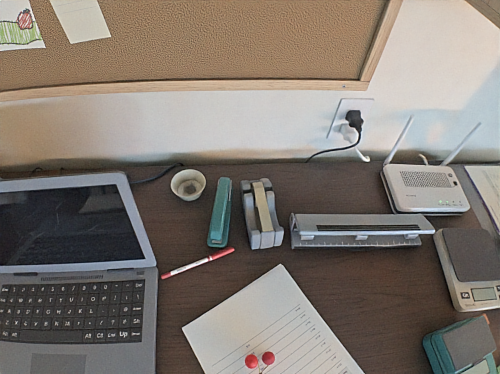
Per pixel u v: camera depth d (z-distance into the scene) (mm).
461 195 590
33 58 414
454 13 402
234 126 591
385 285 501
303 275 510
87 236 425
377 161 686
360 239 533
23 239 413
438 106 572
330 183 639
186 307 469
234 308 468
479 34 430
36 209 377
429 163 689
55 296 452
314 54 453
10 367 373
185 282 495
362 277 510
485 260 498
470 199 650
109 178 360
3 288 450
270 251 536
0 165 637
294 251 537
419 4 393
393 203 593
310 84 492
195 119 568
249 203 545
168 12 383
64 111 524
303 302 477
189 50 434
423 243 554
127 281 477
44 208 378
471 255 505
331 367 416
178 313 463
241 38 424
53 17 366
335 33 423
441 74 503
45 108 513
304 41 433
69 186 360
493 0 248
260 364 417
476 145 689
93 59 431
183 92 513
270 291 487
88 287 466
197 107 543
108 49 420
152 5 372
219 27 407
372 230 488
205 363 415
